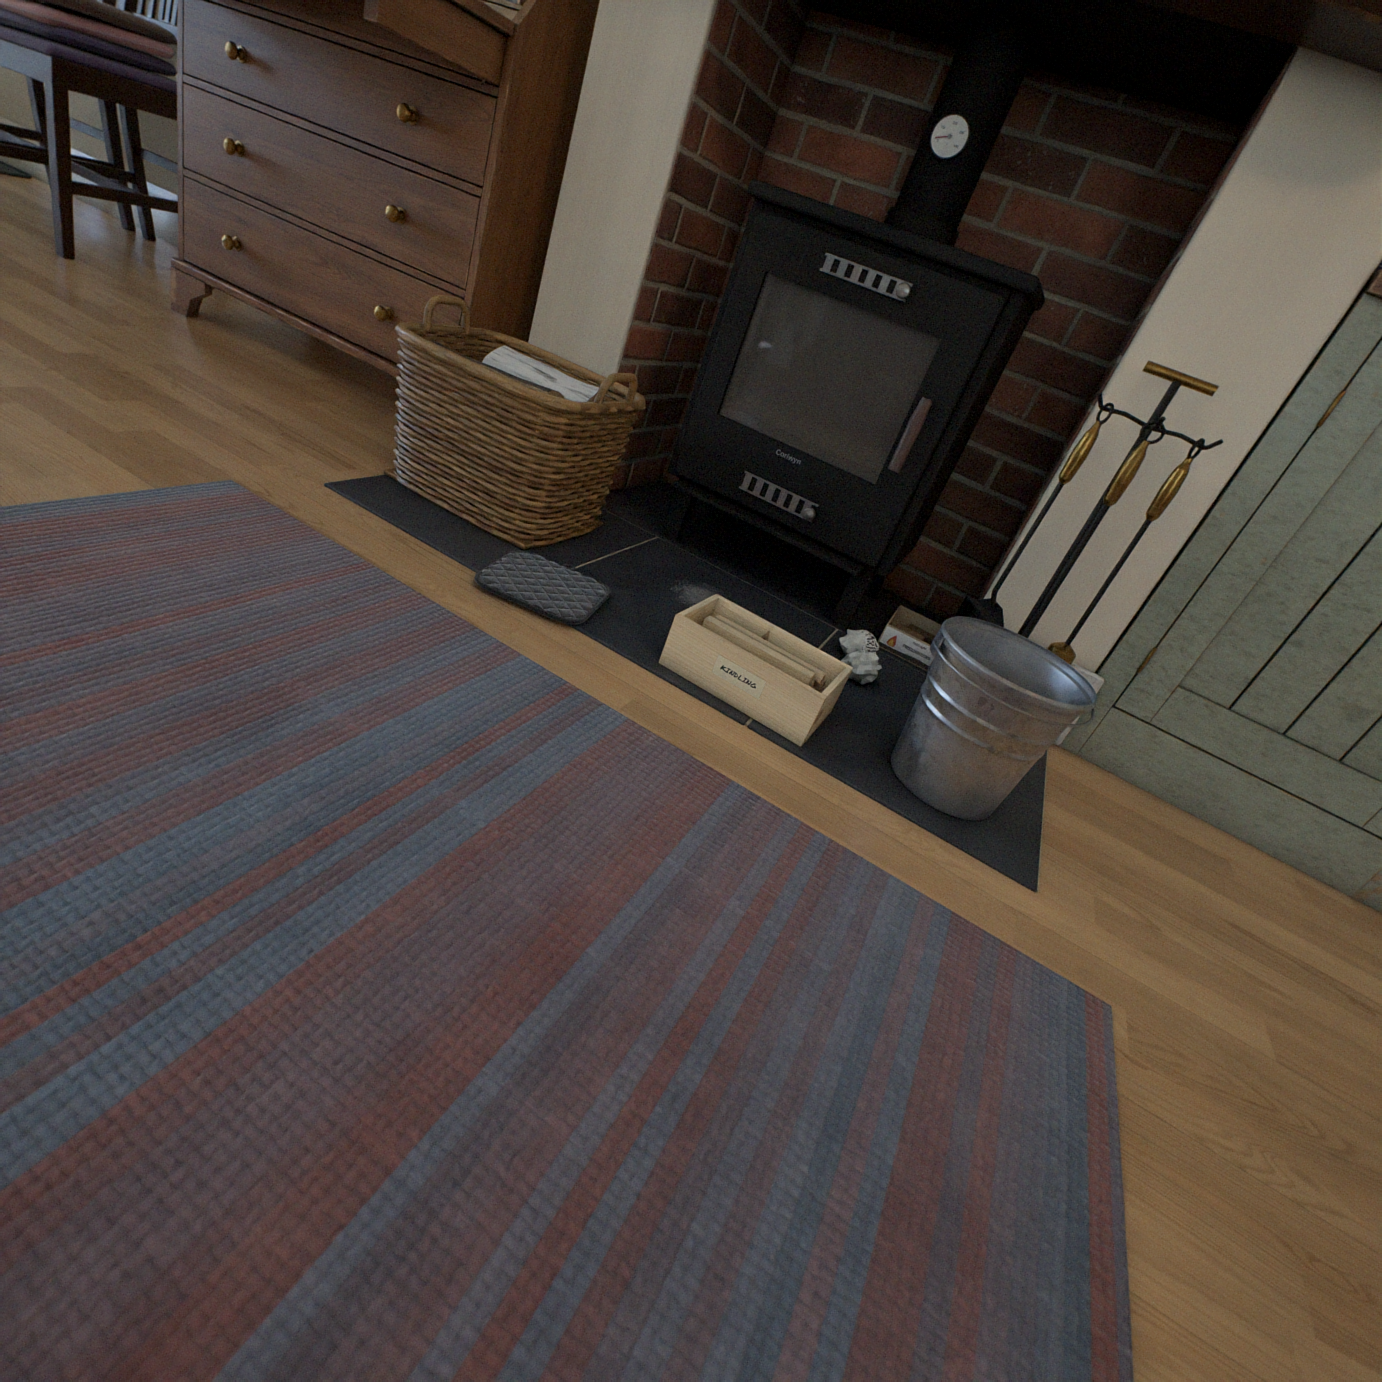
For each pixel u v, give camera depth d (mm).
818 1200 550
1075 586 1288
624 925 710
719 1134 569
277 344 1956
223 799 683
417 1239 454
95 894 570
